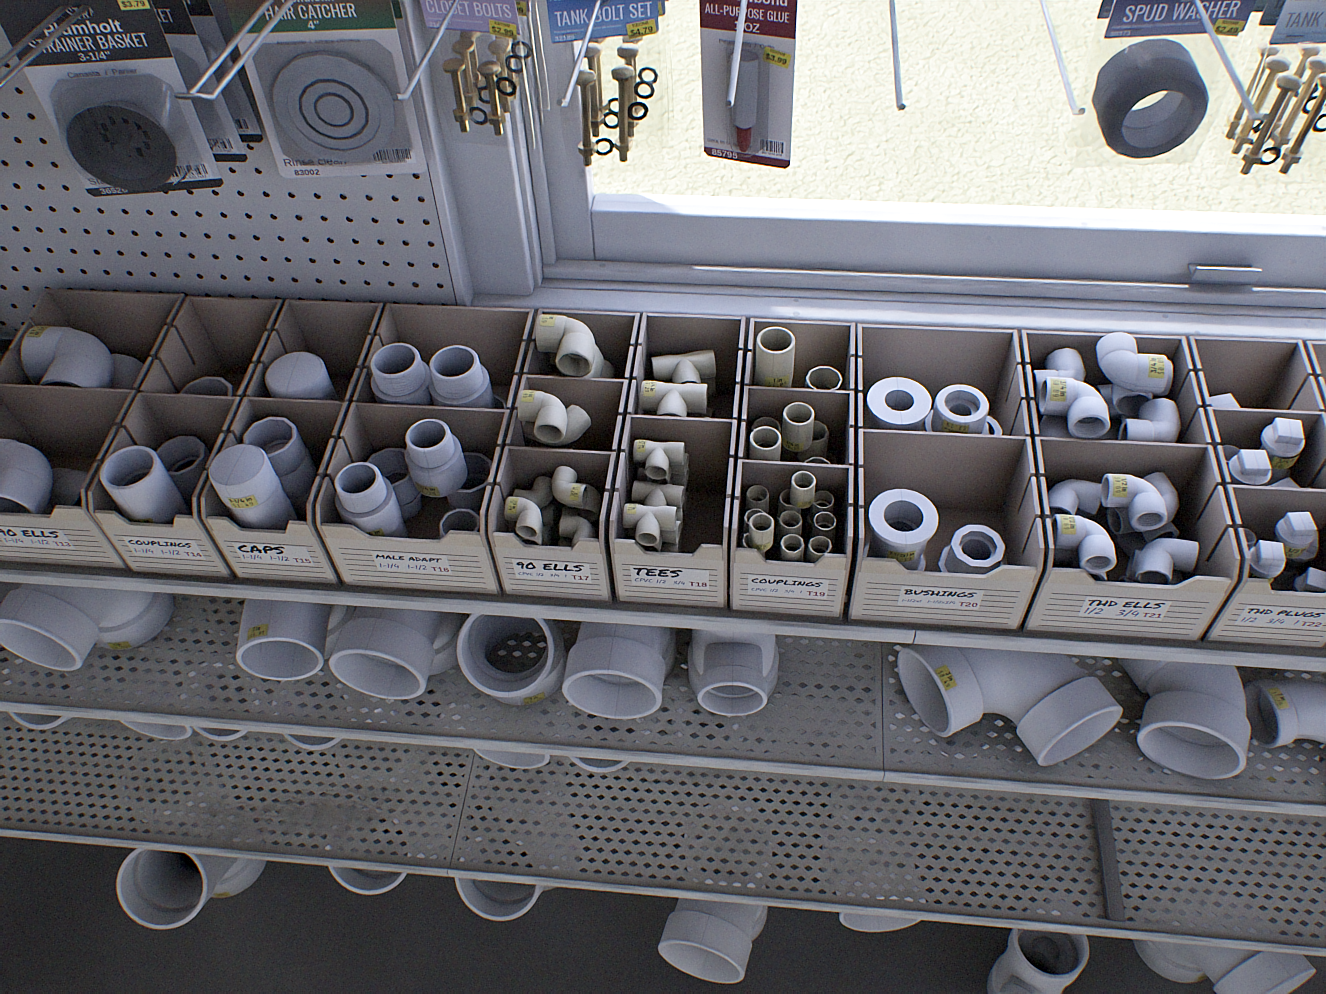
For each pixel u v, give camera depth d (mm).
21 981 1797
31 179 1119
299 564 1074
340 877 1672
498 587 1071
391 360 1116
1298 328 1122
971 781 1208
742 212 1160
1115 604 987
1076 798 1503
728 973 1670
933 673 1184
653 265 1201
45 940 1839
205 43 967
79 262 1192
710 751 1249
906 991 1741
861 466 1019
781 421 1114
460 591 1084
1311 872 1432
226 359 1258
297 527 1026
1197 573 1021
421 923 1836
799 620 1055
